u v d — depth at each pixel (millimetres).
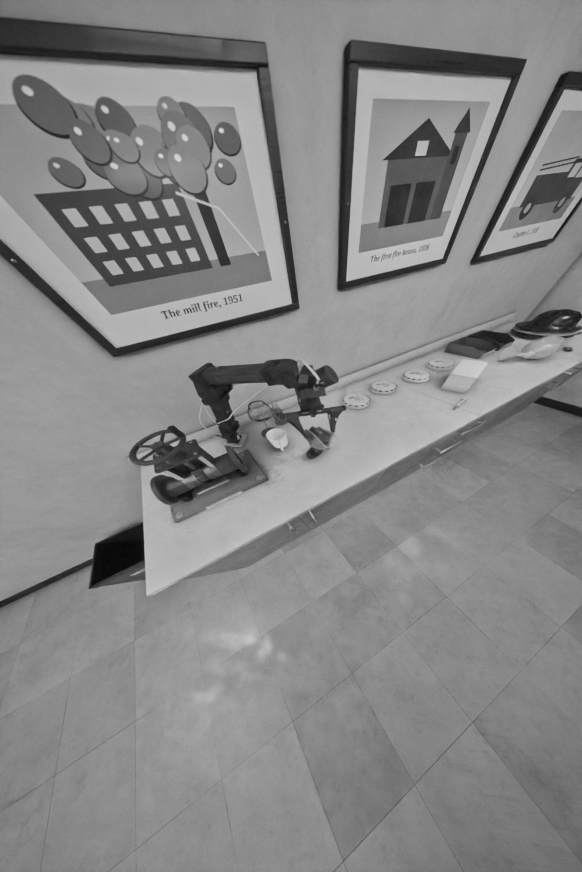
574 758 658
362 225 577
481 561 1068
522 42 459
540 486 1313
